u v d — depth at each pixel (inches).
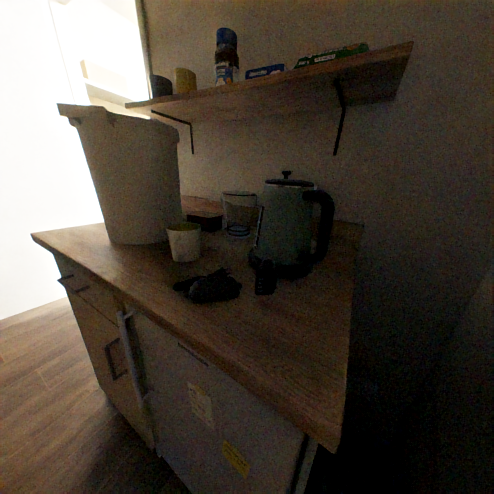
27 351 44.70
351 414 33.81
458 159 18.56
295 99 20.21
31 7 44.49
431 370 24.92
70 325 51.96
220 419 15.42
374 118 20.76
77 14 68.11
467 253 20.12
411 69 18.49
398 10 17.94
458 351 20.99
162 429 24.68
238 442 14.88
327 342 10.66
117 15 77.21
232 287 13.18
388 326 26.22
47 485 26.85
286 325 11.61
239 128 29.13
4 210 48.31
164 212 22.40
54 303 59.53
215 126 31.25
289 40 22.78
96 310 22.52
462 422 18.31
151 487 27.11
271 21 23.21
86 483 27.19
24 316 54.28
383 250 23.83
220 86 19.79
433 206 20.36
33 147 49.44
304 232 16.26
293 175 26.87
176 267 17.56
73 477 27.64
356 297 27.28
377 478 23.13
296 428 10.77
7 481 26.94
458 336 21.53
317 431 7.42
